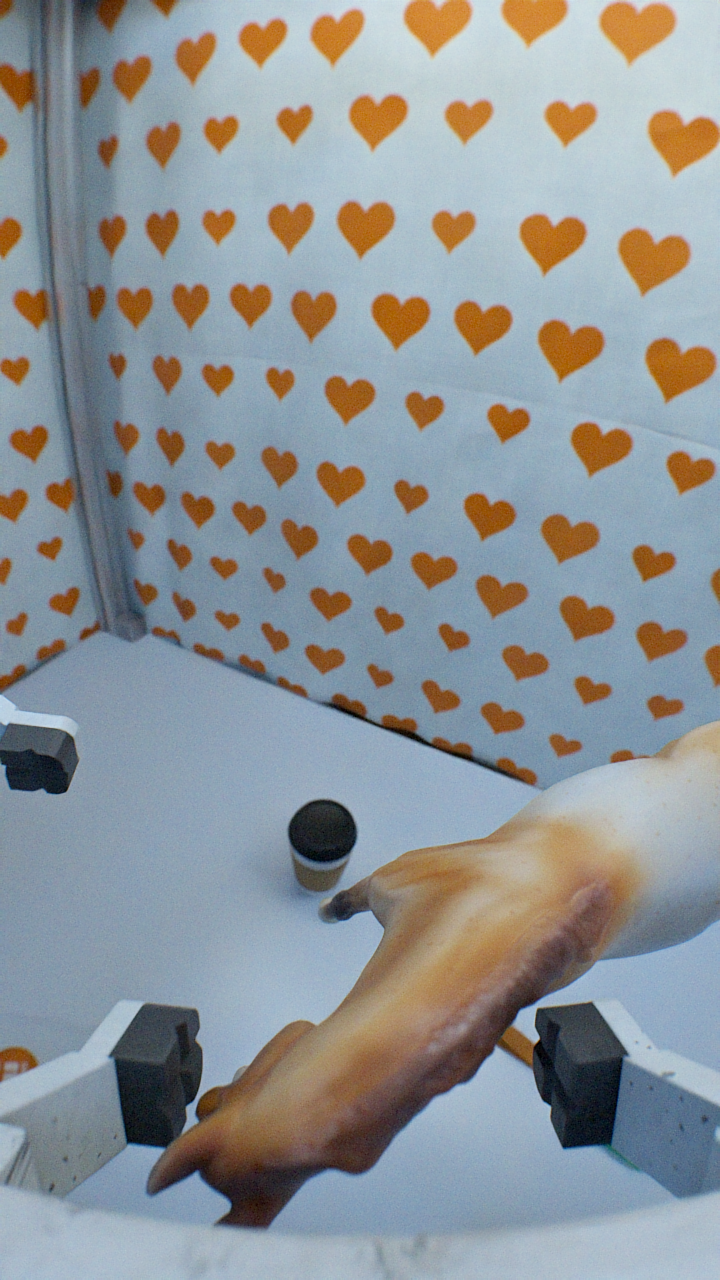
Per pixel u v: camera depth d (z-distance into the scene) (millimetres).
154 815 546
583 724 561
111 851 501
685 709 507
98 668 747
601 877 95
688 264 322
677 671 489
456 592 563
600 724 552
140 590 793
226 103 384
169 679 744
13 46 359
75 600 762
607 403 403
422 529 534
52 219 475
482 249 377
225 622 749
